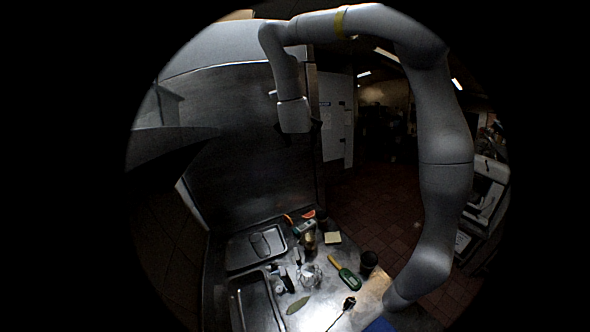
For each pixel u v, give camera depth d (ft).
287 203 2.746
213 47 1.076
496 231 1.941
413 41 0.306
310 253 1.921
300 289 1.442
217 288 1.374
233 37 1.131
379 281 1.425
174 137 0.423
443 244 0.677
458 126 0.408
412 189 8.356
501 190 2.037
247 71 1.483
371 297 1.267
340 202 7.822
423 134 0.545
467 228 2.847
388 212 6.616
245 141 1.901
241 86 1.543
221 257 1.850
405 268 0.811
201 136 0.788
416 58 0.385
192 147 1.181
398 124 11.658
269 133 2.033
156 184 1.007
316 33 0.533
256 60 1.464
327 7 2.368
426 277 0.644
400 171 11.231
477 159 2.587
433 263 0.605
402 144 12.454
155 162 0.983
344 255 1.841
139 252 0.530
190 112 1.336
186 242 1.320
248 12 1.244
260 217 2.559
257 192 2.330
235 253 1.924
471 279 2.593
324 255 1.872
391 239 5.080
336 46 5.263
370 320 1.038
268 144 2.097
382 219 6.204
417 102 0.566
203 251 1.655
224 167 1.888
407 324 0.894
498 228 1.885
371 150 14.168
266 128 1.978
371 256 1.434
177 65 0.928
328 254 1.882
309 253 1.922
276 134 2.094
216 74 1.297
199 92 1.289
